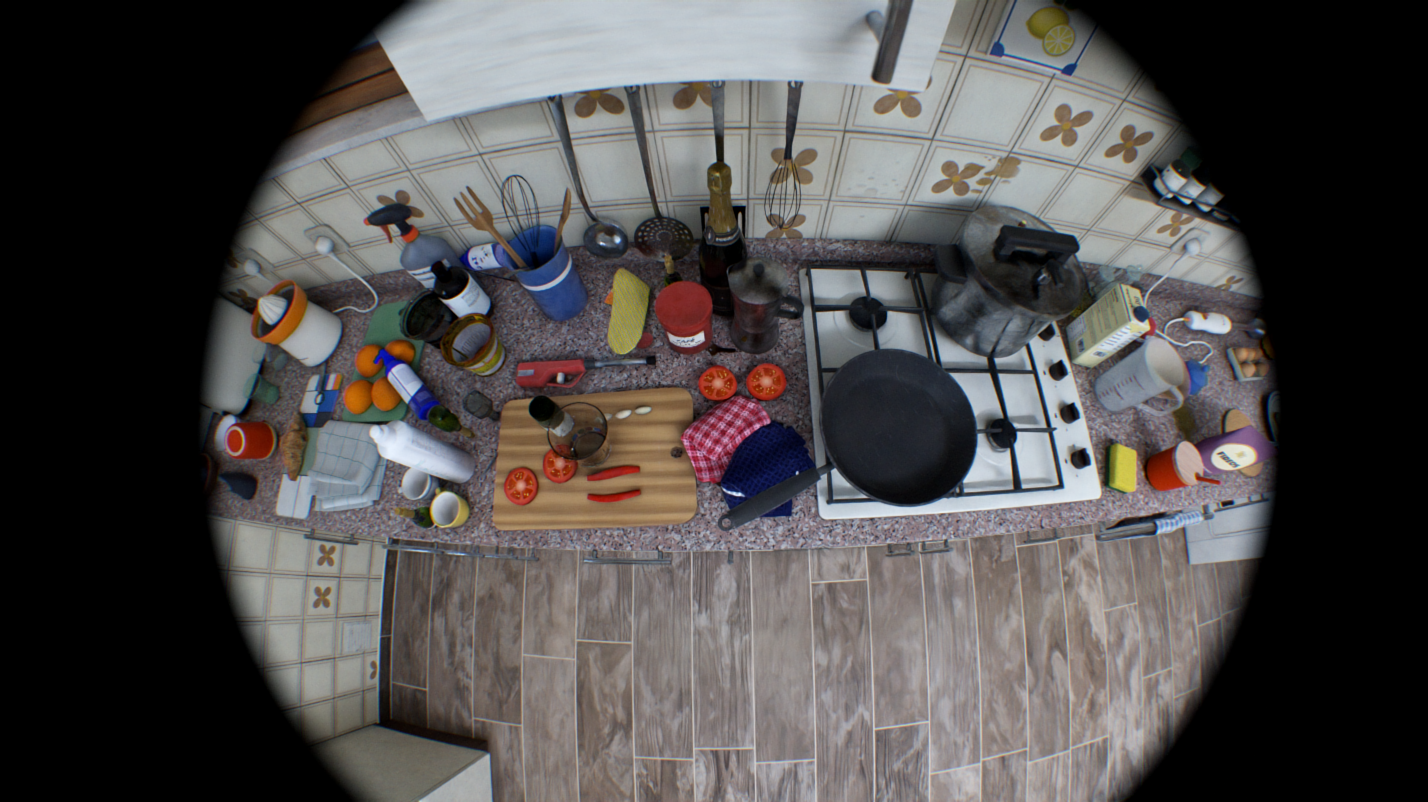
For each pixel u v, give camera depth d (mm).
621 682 1374
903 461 666
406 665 1352
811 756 1290
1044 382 765
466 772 1028
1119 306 645
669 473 697
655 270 850
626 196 704
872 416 690
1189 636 1356
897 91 509
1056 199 667
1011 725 1297
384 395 715
